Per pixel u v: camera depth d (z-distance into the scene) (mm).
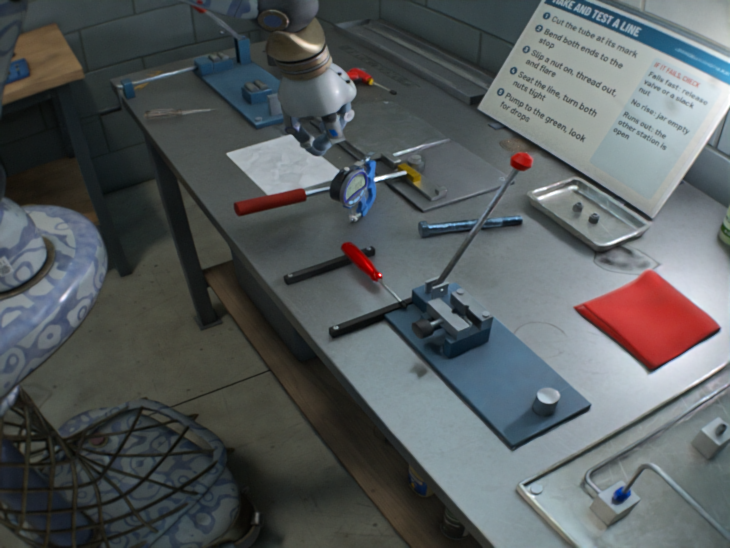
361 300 892
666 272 936
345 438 1509
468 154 1153
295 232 999
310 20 683
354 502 1607
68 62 1654
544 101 1166
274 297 914
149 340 2011
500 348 816
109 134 2433
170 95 1361
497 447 718
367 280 921
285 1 644
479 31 1405
